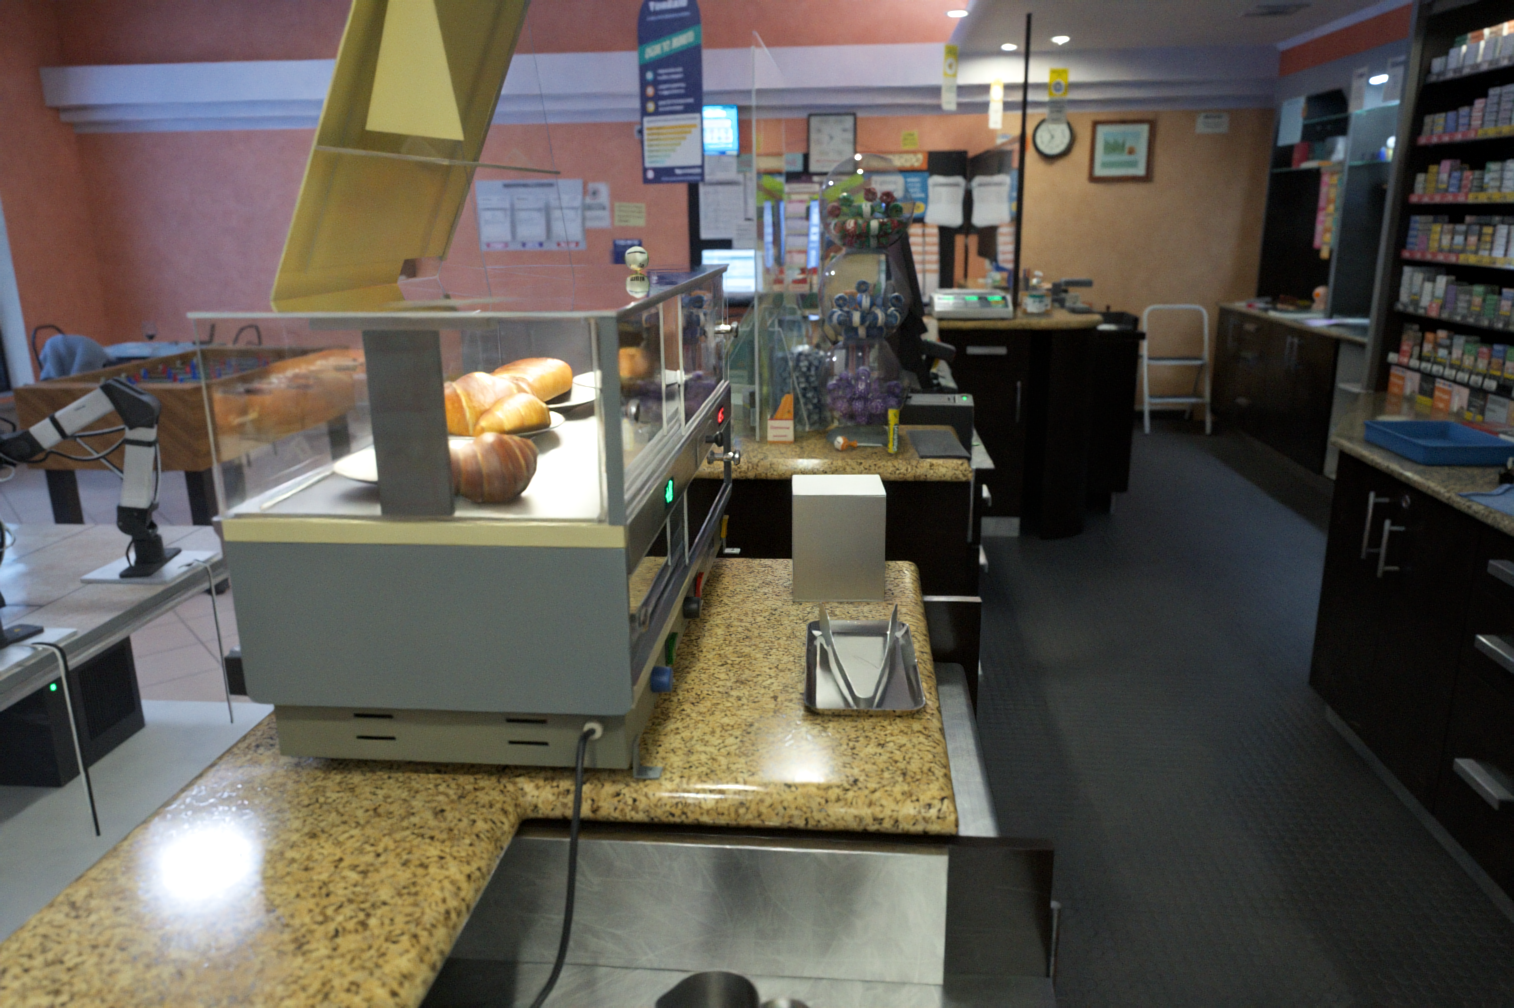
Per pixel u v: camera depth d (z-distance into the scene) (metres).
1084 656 3.536
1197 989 2.030
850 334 2.153
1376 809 2.623
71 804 2.550
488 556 0.832
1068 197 7.083
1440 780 2.373
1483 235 2.996
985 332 4.557
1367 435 2.802
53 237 7.415
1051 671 3.425
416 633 0.855
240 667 0.883
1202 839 2.509
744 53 6.818
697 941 0.907
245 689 0.888
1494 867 2.170
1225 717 3.103
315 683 0.876
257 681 0.880
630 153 7.276
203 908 0.747
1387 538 2.550
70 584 2.496
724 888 0.891
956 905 0.893
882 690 1.067
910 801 0.883
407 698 0.871
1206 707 3.166
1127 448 5.094
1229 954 2.124
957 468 2.024
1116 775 2.795
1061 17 5.487
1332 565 2.925
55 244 7.434
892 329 2.750
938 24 6.887
